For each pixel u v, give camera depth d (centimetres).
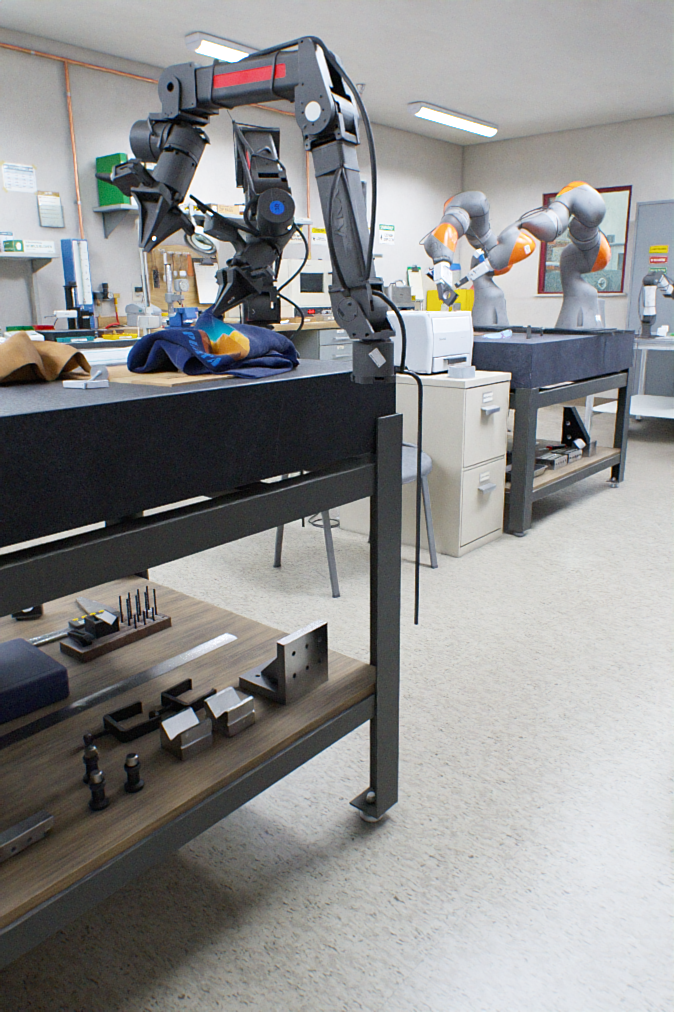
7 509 86.4
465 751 185.9
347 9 395.5
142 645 168.3
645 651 236.4
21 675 142.6
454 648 239.9
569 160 701.0
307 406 122.0
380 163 674.4
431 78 524.5
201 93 110.6
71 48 446.6
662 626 253.8
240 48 448.5
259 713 140.4
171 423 102.0
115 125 475.8
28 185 440.6
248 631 174.6
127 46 449.9
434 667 227.9
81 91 455.5
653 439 572.6
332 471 132.3
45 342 122.2
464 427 308.2
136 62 479.6
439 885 144.0
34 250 418.6
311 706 142.5
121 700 145.4
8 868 102.9
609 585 289.7
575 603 273.4
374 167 98.6
